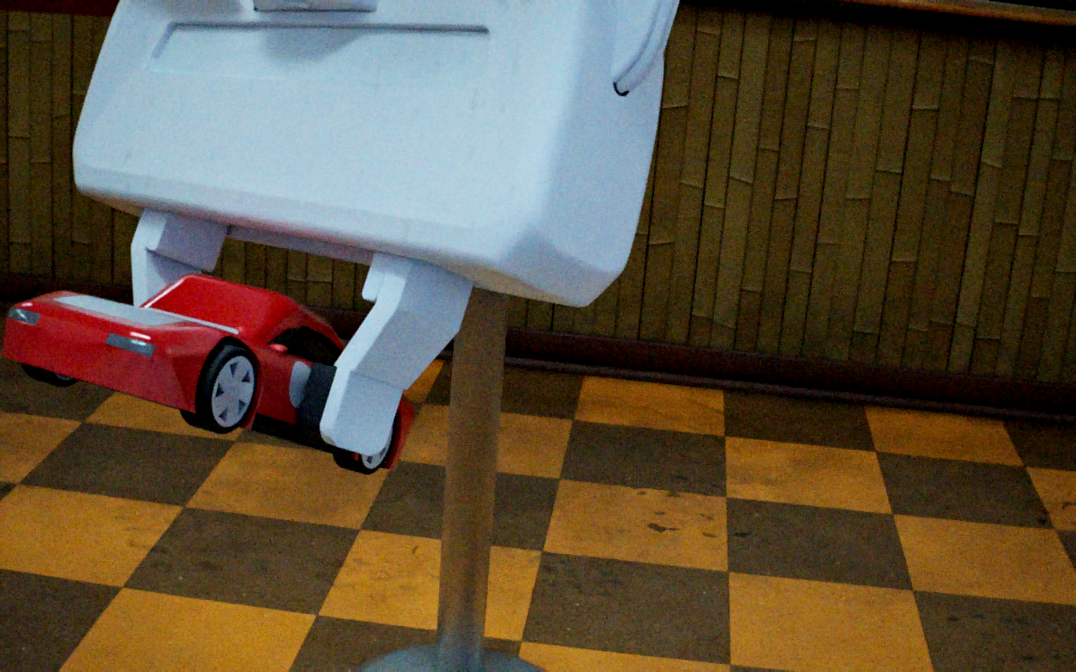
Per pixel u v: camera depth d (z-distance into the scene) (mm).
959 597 2451
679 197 3247
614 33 340
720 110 3181
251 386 349
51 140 3355
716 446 3014
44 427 2830
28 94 3328
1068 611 2422
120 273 3427
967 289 3235
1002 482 2936
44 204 3398
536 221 324
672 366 3346
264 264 3386
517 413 3105
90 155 449
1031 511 2808
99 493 2578
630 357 3350
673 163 3224
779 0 3059
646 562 2502
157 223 429
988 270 3219
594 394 3245
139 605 2223
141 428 2868
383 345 358
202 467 2722
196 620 2197
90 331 327
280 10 405
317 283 3383
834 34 3111
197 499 2592
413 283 355
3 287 3460
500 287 355
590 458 2906
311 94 385
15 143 3363
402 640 2197
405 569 2412
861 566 2541
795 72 3142
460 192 338
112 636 2129
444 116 349
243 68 413
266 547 2443
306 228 373
